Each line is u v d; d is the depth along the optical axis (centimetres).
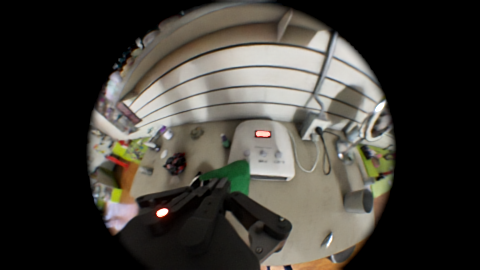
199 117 44.1
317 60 12.2
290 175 19.8
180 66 18.7
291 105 31.8
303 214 19.3
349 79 11.0
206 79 25.0
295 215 19.8
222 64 20.0
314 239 13.9
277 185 25.7
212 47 14.5
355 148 24.8
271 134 24.2
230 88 29.7
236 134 28.0
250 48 14.8
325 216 16.7
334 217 15.3
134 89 20.8
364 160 25.9
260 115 39.2
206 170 31.5
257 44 13.9
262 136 24.1
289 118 37.1
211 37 11.5
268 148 22.2
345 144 25.3
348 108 20.0
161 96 29.4
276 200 23.4
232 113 40.4
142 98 27.6
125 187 127.7
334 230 12.9
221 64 20.0
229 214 23.0
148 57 7.3
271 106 33.6
